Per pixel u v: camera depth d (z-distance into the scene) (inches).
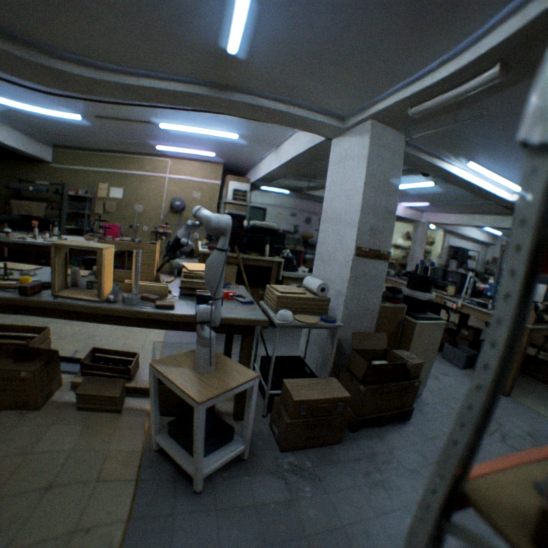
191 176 233.51
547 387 107.65
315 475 54.88
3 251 143.49
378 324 88.74
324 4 38.82
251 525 40.89
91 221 215.43
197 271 79.12
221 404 78.16
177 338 118.60
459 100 51.51
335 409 63.69
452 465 19.81
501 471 23.30
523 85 48.83
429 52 45.00
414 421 78.10
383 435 70.97
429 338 88.58
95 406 60.91
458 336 144.19
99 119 133.57
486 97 48.20
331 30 44.49
